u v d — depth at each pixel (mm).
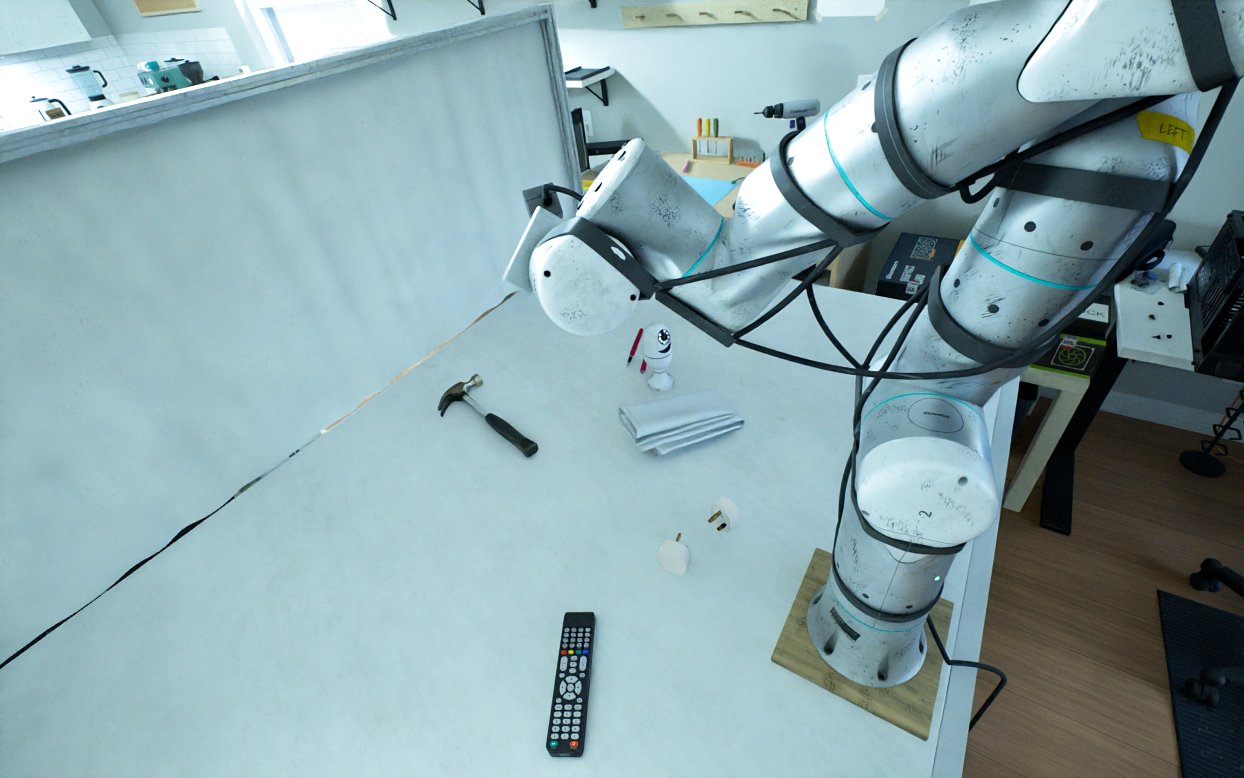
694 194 538
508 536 999
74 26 4040
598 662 808
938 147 376
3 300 799
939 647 745
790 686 756
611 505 1029
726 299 553
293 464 1207
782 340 1373
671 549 880
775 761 691
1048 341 477
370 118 1185
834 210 437
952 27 354
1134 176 370
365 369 1333
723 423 1119
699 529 968
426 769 724
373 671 833
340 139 1142
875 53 1843
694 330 1447
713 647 808
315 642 879
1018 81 334
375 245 1270
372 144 1205
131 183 884
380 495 1109
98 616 958
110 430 949
